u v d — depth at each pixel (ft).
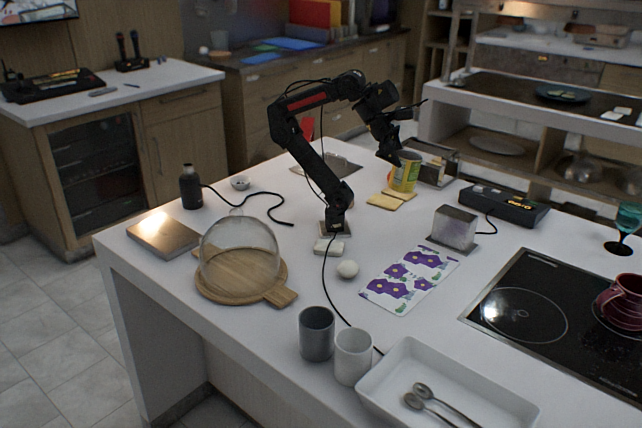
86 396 6.908
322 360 3.521
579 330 3.824
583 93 9.152
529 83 9.898
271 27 13.628
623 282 3.941
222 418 6.619
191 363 6.387
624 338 3.753
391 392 3.287
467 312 3.991
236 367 6.024
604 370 3.480
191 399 6.653
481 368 3.498
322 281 4.318
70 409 6.721
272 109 4.497
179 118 10.099
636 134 7.712
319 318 3.638
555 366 3.508
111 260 4.827
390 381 3.366
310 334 3.394
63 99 8.758
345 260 4.367
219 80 11.382
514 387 3.356
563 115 8.311
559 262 4.600
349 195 4.813
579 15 8.003
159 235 4.792
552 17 8.270
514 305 4.070
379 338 3.744
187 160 10.610
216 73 10.383
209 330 3.957
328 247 4.654
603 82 12.501
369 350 3.224
